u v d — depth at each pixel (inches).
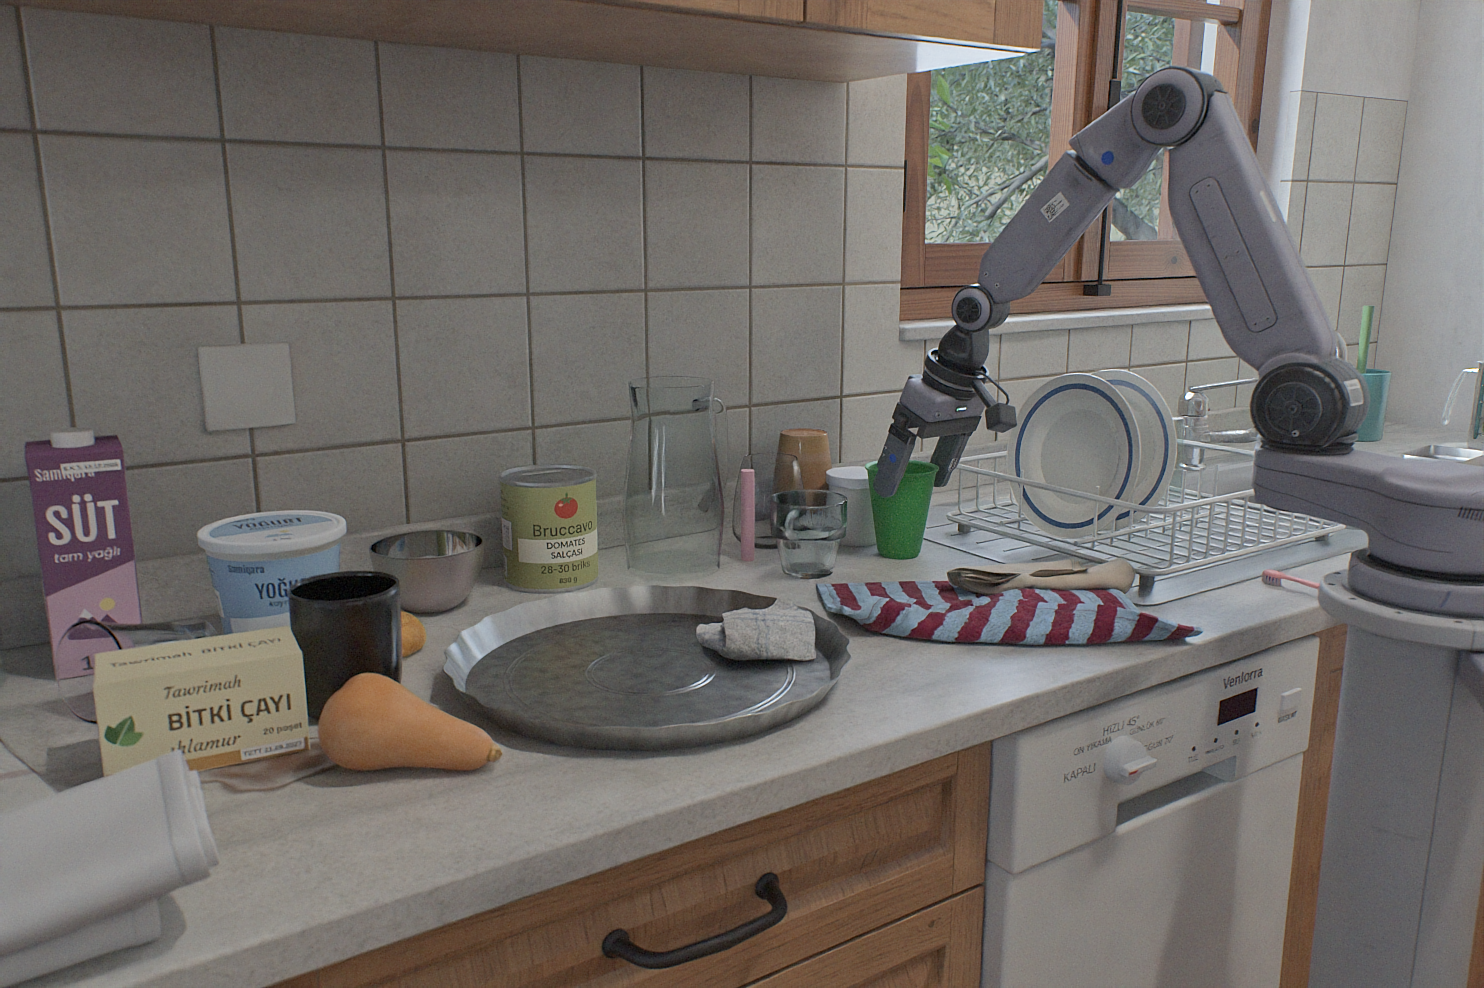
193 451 45.16
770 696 37.65
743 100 56.04
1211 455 78.04
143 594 44.29
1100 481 52.66
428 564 44.37
